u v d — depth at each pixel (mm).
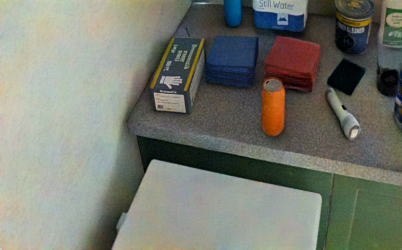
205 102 1292
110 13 1134
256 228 1053
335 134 1146
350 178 1152
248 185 1147
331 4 1523
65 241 1027
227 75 1317
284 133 1170
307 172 1194
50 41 899
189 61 1312
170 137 1246
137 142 1379
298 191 1114
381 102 1209
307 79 1251
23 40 811
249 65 1296
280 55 1316
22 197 854
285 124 1193
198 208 1114
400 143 1095
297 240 1016
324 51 1402
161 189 1170
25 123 845
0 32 743
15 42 788
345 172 1094
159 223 1095
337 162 1086
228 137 1183
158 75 1282
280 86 1104
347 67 1312
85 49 1038
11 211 821
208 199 1130
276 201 1101
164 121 1255
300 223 1047
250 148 1163
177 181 1183
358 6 1327
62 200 1002
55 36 914
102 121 1155
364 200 1182
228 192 1138
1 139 777
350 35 1333
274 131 1145
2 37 750
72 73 995
